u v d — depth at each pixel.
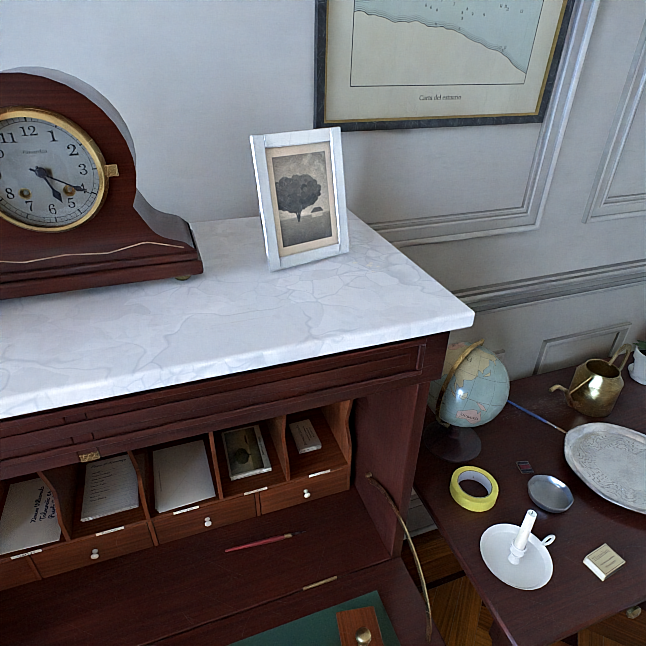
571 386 1.373
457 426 1.200
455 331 1.356
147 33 0.757
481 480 1.127
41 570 0.889
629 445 1.227
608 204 1.289
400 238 1.116
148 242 0.625
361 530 1.004
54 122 0.510
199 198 0.917
